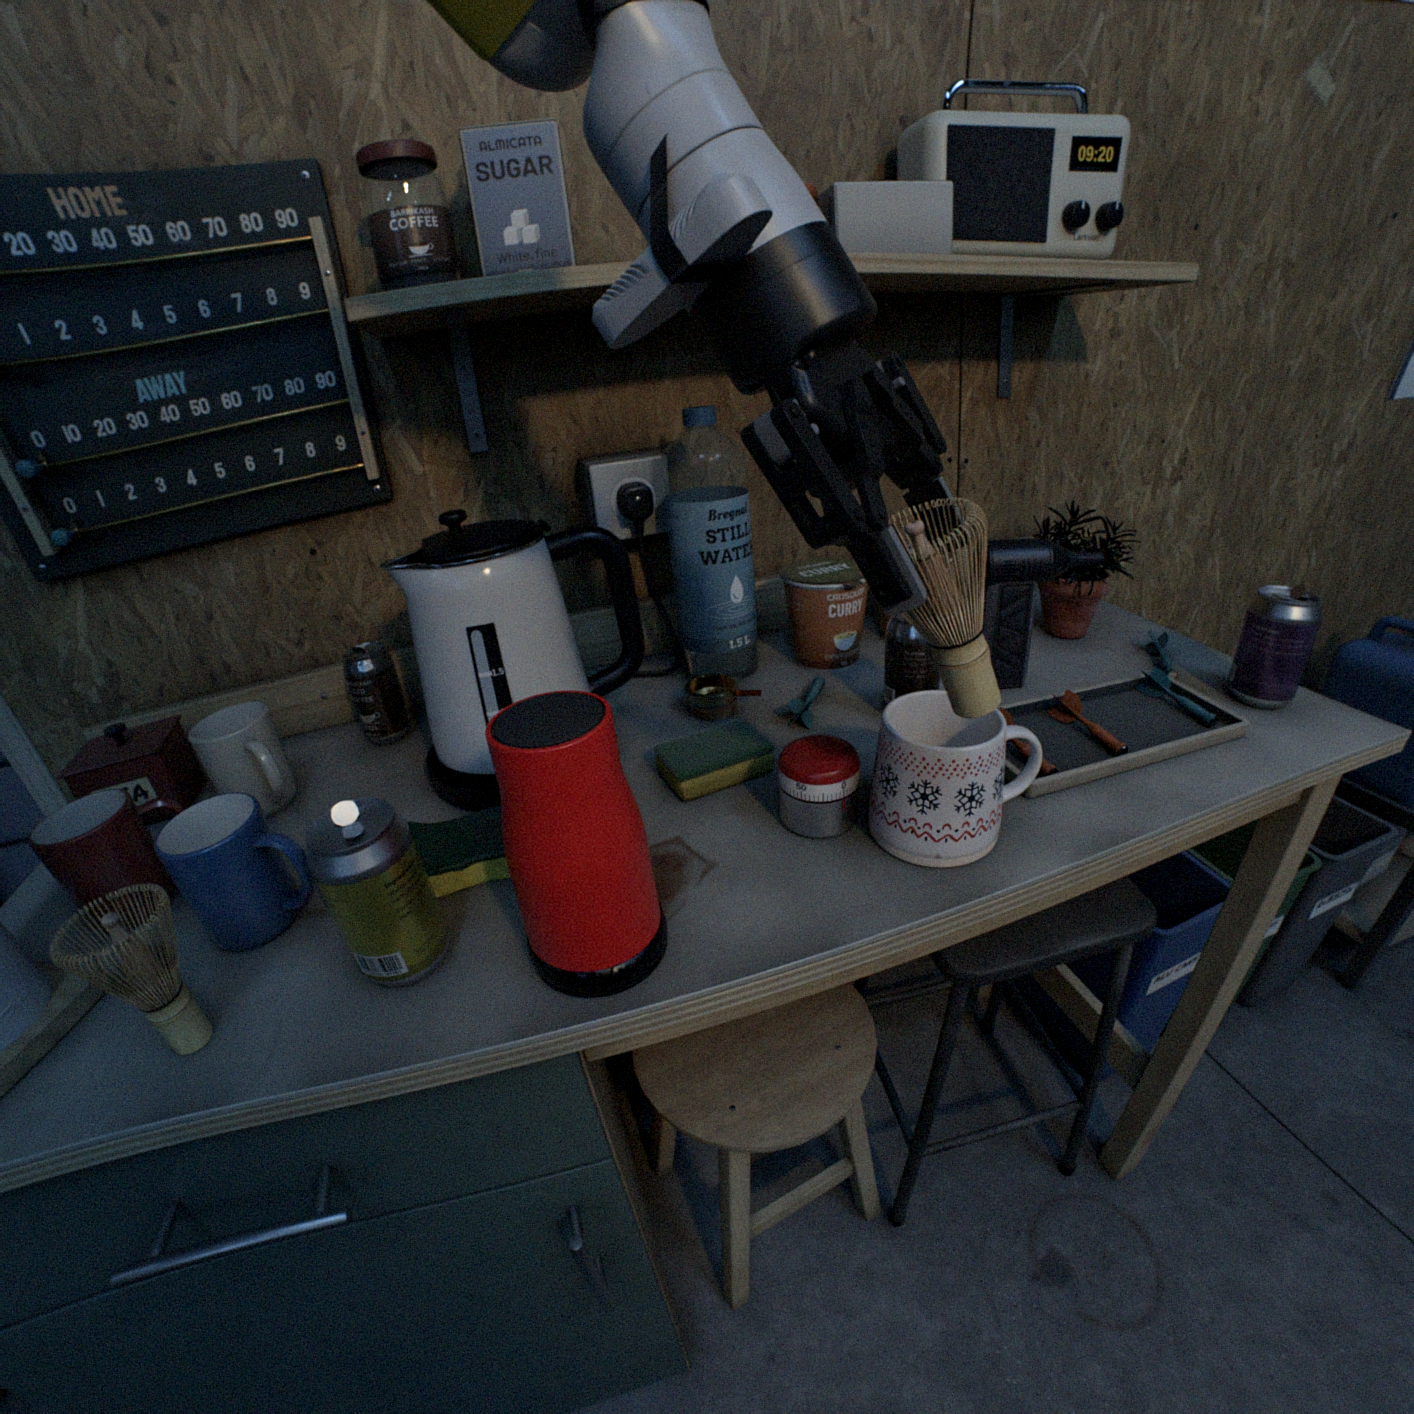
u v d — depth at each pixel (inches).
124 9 18.56
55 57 18.62
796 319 10.32
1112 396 35.03
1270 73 29.04
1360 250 35.03
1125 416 35.86
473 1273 20.94
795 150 25.49
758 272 10.12
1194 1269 34.65
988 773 17.64
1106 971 42.20
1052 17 25.47
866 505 11.10
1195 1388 30.49
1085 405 34.85
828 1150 44.79
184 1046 14.98
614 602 25.04
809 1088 31.02
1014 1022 51.74
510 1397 27.32
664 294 9.74
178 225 20.67
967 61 25.52
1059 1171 40.82
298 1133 15.57
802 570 29.76
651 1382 31.08
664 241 9.05
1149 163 29.42
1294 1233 35.46
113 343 21.63
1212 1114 42.15
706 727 27.19
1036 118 23.60
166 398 22.94
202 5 18.93
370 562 28.83
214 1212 16.16
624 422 29.21
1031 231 25.50
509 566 20.97
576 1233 19.46
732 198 8.32
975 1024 52.19
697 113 9.39
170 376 22.65
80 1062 15.02
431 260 20.29
